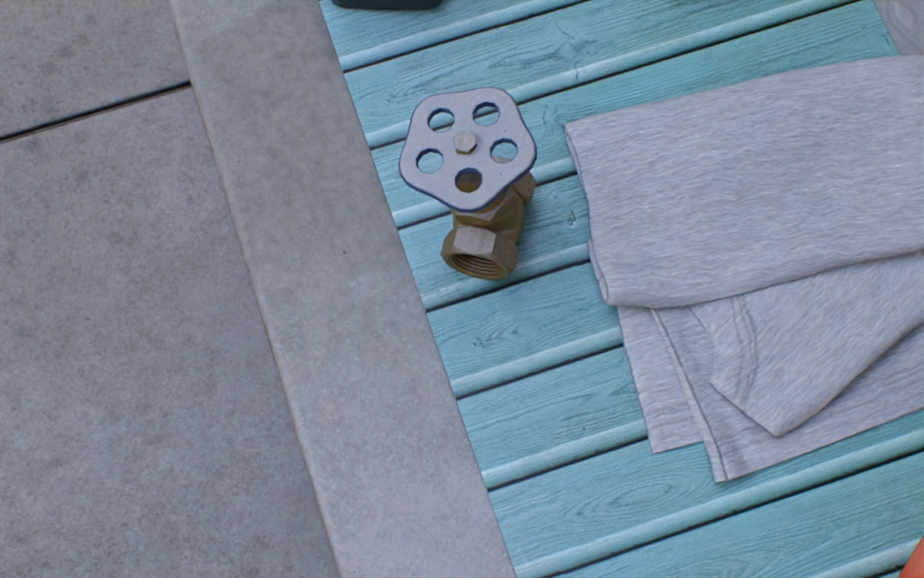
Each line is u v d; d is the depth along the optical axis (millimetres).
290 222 588
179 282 1237
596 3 622
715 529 539
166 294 1233
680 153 573
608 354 565
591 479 547
